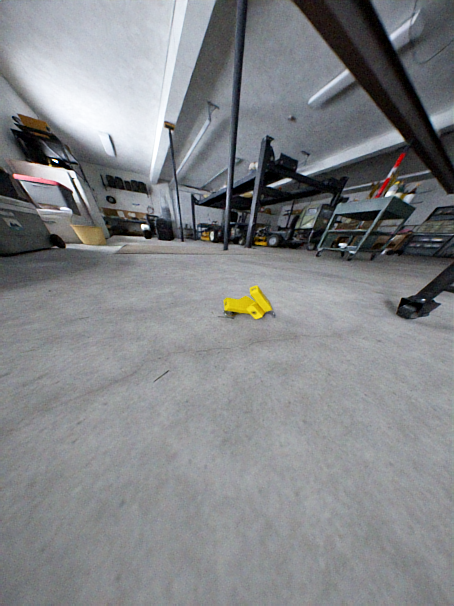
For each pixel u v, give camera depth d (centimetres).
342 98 229.6
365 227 630.7
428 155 275.8
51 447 11.7
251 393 16.8
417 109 208.1
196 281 57.4
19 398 14.9
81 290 42.1
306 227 322.8
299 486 10.6
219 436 13.0
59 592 7.1
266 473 11.1
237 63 110.1
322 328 30.8
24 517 8.9
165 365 19.7
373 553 8.5
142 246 183.3
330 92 215.0
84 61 201.6
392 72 164.6
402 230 520.4
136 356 20.9
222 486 10.4
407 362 23.0
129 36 172.9
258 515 9.4
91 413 14.1
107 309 32.8
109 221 574.4
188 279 59.3
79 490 9.9
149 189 616.0
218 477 10.8
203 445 12.4
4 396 15.0
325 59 182.6
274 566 8.0
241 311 31.7
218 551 8.2
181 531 8.7
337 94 224.0
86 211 230.7
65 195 178.7
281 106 249.8
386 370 21.2
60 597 7.0
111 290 43.5
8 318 27.5
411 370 21.5
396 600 7.4
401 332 31.2
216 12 150.2
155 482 10.4
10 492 9.6
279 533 8.9
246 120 283.9
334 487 10.7
